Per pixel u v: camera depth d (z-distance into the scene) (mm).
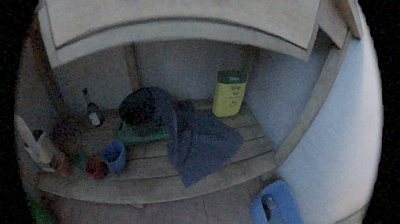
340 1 92
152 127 575
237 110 803
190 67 799
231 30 144
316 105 332
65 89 580
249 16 134
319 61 340
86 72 593
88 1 76
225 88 679
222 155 606
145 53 668
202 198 619
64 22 73
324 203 304
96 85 671
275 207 566
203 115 794
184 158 552
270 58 657
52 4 50
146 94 724
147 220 505
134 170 509
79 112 729
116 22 104
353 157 200
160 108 637
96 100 732
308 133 437
